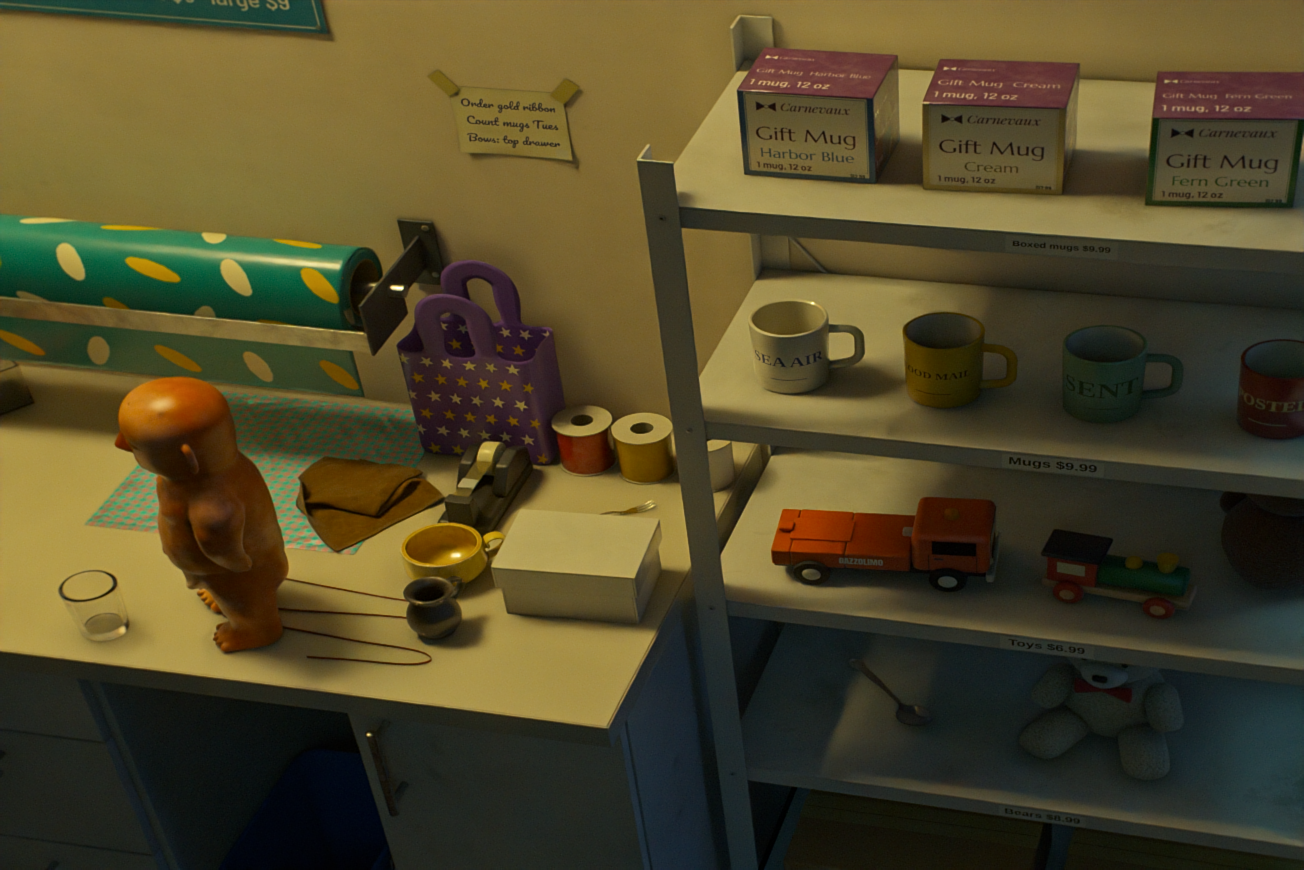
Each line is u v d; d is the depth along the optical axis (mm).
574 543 2600
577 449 2819
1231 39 2314
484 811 2697
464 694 2524
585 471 2846
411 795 2710
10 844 3015
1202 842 2745
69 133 2800
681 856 2853
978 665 2995
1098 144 2266
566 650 2576
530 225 2723
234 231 2853
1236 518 2534
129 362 2840
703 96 2522
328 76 2633
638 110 2558
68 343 2841
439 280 2819
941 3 2363
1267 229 2113
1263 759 2825
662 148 2589
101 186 2853
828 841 3045
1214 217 2136
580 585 2569
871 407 2427
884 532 2635
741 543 2719
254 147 2741
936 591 2624
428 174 2704
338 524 2791
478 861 2780
